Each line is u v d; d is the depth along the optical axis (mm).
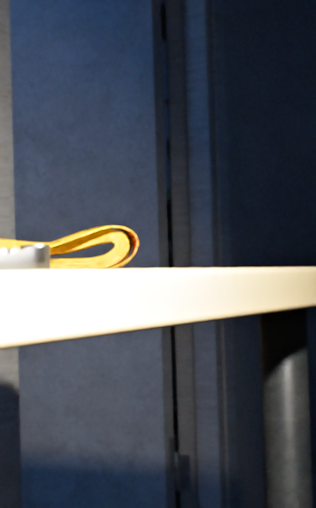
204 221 2368
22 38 2599
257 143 2670
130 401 2408
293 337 748
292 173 2935
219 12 2429
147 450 2381
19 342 325
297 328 750
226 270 492
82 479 2479
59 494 2515
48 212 2546
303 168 3035
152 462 2373
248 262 2570
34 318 332
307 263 3032
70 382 2502
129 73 2423
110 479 2435
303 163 3037
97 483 2455
